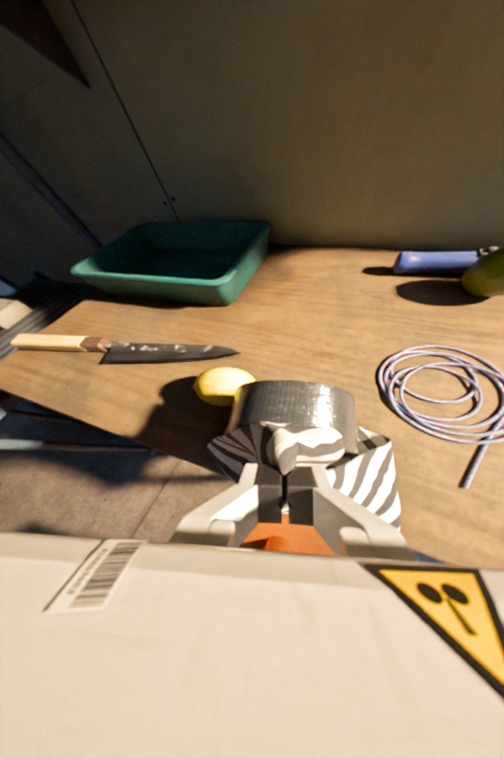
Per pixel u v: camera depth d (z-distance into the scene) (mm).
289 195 335
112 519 917
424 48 192
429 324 259
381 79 214
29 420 1265
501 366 217
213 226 382
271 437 95
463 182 264
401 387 211
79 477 1037
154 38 232
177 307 339
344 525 57
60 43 251
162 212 432
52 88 300
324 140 266
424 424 191
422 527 154
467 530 150
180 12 213
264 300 323
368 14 186
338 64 213
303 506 70
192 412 229
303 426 111
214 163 325
